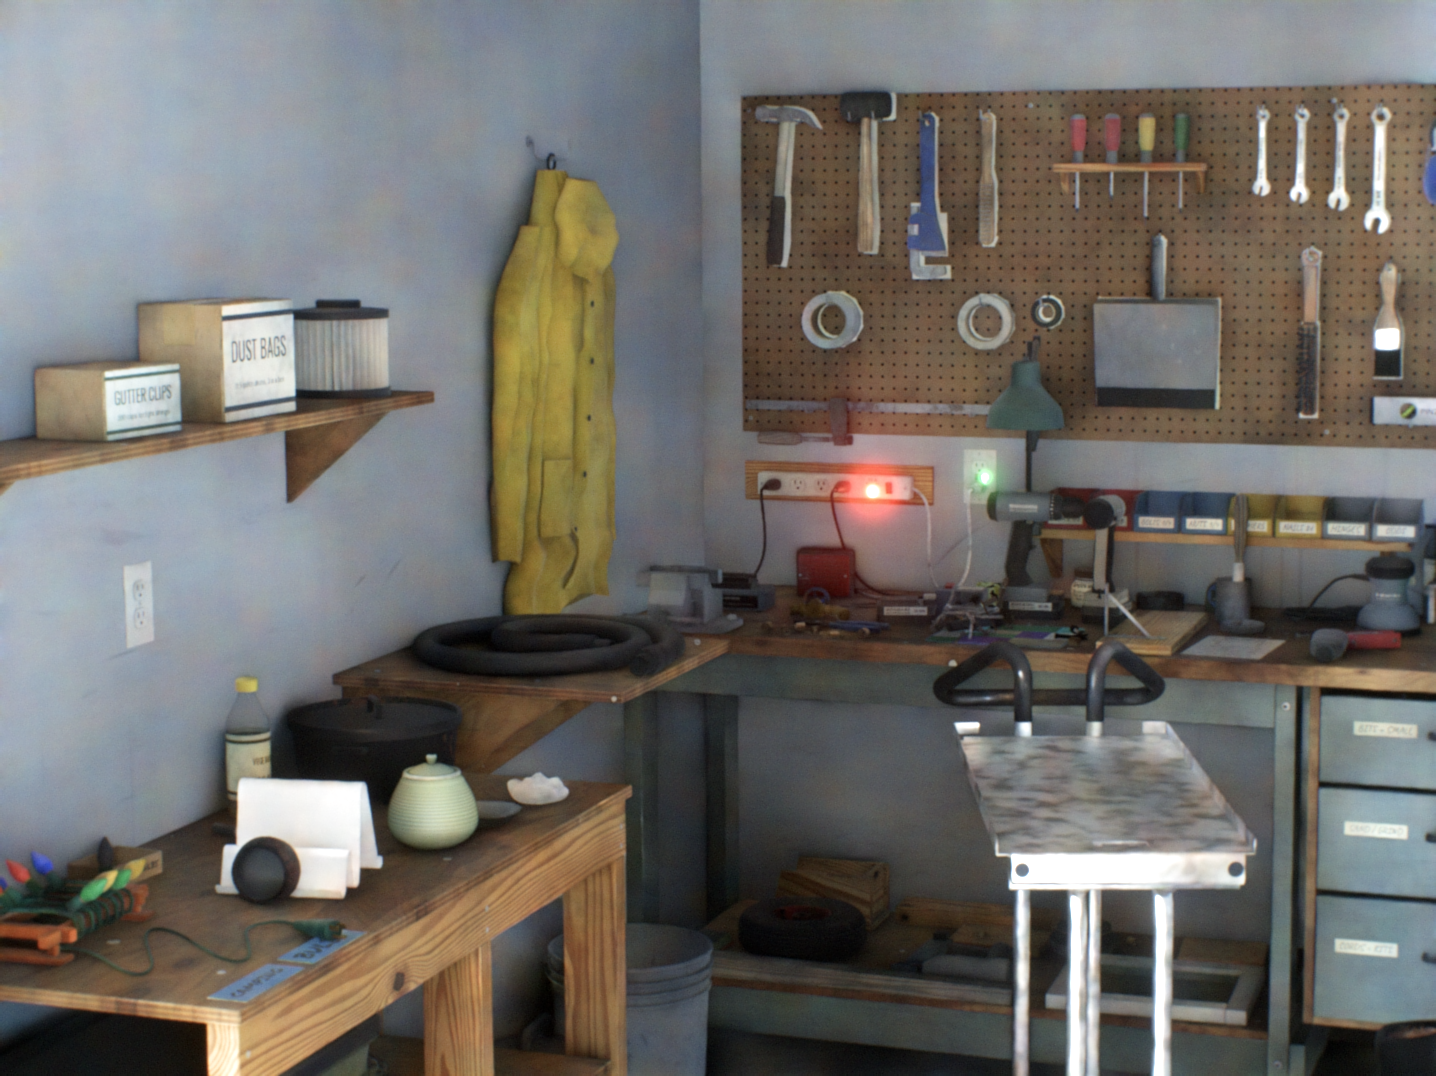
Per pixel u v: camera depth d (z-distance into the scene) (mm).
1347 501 5457
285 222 4144
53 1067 3362
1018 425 5136
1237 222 5451
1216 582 5376
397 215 4498
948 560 5774
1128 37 5503
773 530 5900
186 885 3597
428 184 4603
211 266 3943
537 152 5028
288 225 4153
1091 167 5474
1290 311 5438
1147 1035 5131
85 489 3656
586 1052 4202
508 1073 4129
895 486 5746
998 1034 5232
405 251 4531
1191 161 5466
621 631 4552
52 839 3614
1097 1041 4358
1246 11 5417
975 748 4185
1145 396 5535
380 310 4084
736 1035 5688
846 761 5912
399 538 4551
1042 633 5238
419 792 3756
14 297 3485
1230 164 5441
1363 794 4907
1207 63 5456
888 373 5739
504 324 4801
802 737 5939
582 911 4173
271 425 3720
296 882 3490
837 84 5723
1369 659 4957
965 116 5612
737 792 5965
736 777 5955
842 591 5695
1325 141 5372
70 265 3602
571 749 5292
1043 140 5563
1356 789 4915
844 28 5702
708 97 5824
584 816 3993
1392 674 4854
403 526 4564
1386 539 5307
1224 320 5485
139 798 3814
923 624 5378
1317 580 5514
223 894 3551
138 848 3678
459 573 4779
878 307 5728
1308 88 5370
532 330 4849
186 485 3901
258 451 4093
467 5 4720
